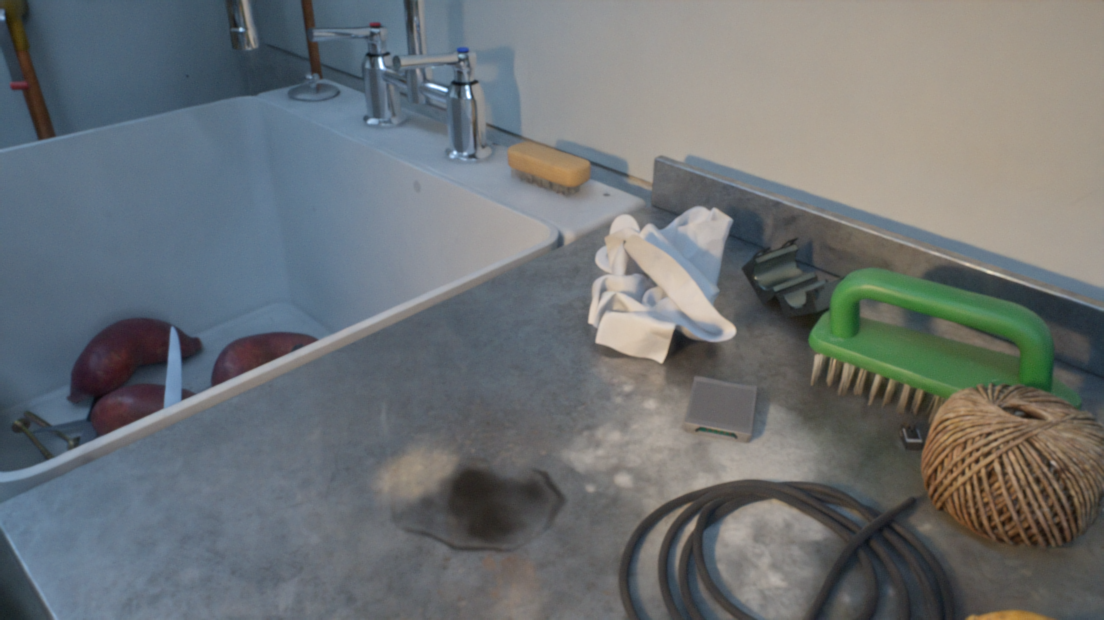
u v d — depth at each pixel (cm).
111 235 104.2
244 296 120.3
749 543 44.5
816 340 55.3
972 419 43.2
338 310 113.9
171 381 94.0
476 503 46.8
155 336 106.5
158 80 111.4
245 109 110.9
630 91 89.0
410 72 92.4
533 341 61.0
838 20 70.0
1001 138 64.3
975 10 62.3
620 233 65.0
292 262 119.3
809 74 73.7
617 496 47.4
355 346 60.2
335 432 52.0
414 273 96.9
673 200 79.5
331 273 111.8
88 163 99.6
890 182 72.1
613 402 54.9
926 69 66.4
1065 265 64.5
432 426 52.6
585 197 83.3
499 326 62.7
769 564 43.3
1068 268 64.4
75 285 103.1
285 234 117.9
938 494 44.6
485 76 104.9
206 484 48.0
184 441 51.2
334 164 101.9
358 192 100.0
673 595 41.5
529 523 45.6
